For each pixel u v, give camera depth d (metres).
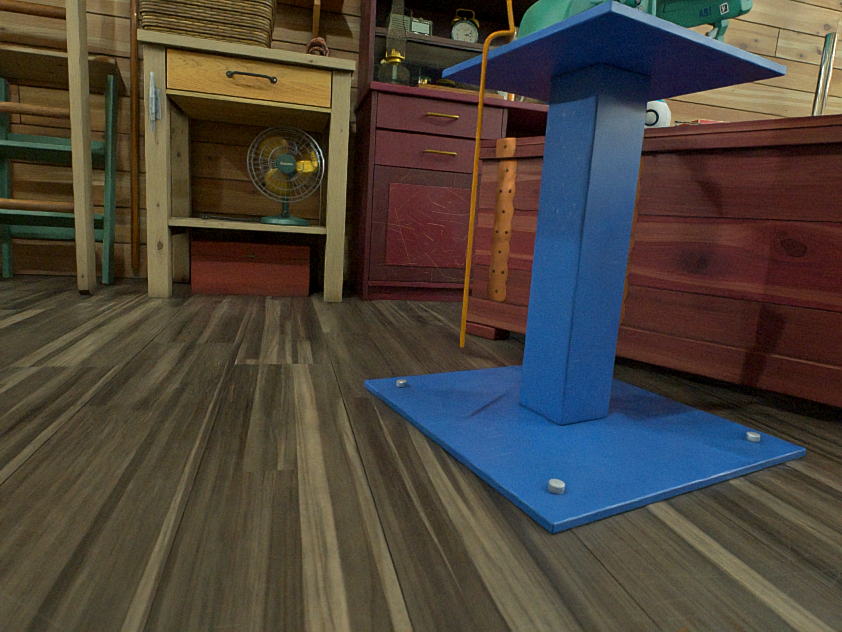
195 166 2.083
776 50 2.670
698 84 0.771
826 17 2.711
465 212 1.961
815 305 0.912
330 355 1.140
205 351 1.105
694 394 1.033
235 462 0.630
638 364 1.244
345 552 0.475
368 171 1.847
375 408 0.840
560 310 0.779
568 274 0.763
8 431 0.671
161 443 0.667
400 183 1.883
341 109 1.735
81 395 0.811
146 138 1.606
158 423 0.727
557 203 0.779
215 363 1.025
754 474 0.692
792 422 0.907
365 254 1.894
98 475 0.579
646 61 0.686
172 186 2.002
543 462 0.657
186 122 1.976
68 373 0.909
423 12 2.191
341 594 0.422
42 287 1.748
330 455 0.665
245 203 2.154
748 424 0.882
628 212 0.775
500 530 0.525
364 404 0.854
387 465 0.648
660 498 0.603
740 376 0.988
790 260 0.932
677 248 1.064
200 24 1.577
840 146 0.873
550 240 0.794
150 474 0.589
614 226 0.765
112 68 1.861
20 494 0.532
